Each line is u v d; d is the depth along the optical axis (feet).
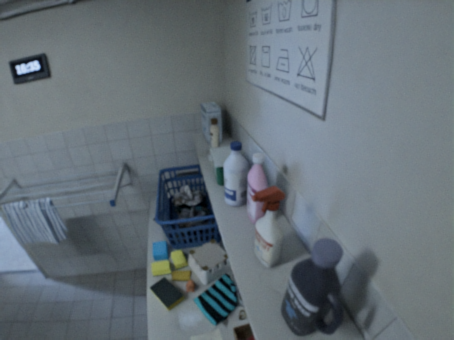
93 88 4.151
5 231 7.766
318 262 1.140
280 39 2.165
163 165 5.379
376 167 1.287
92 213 5.486
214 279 3.504
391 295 1.185
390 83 1.076
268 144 3.018
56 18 3.293
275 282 1.912
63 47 3.593
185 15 3.958
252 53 2.992
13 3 2.873
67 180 4.878
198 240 4.044
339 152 1.635
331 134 1.699
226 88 4.840
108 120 4.552
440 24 0.713
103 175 5.084
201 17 4.050
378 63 1.124
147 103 4.620
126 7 3.596
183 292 3.308
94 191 5.210
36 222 3.919
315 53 1.666
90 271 6.455
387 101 1.123
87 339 4.632
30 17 3.112
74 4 3.279
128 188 5.422
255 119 3.365
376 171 1.290
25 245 5.389
